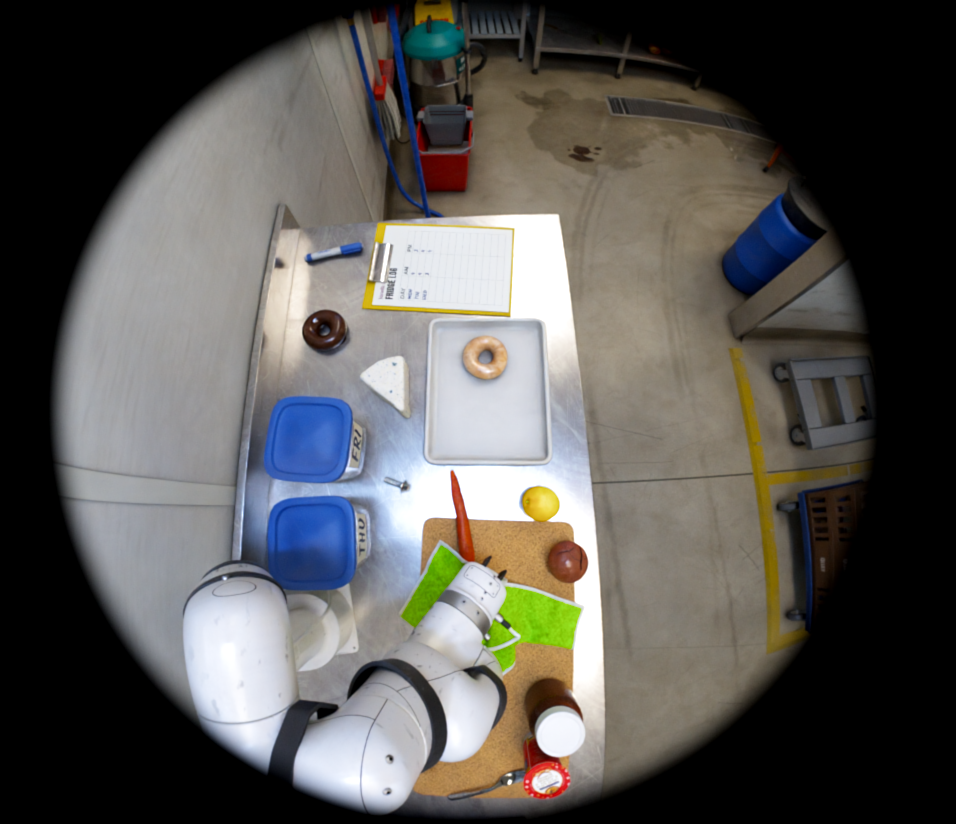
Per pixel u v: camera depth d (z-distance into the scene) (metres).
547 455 0.658
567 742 0.461
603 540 1.478
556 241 0.795
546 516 0.601
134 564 0.378
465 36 1.568
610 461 1.557
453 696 0.304
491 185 1.947
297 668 0.446
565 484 0.665
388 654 0.336
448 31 1.588
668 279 1.771
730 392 1.616
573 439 0.685
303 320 0.765
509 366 0.722
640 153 1.995
